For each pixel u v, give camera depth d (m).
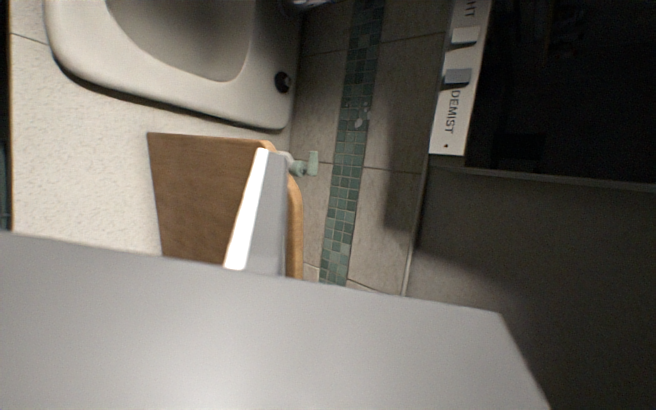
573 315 0.401
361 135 0.586
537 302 0.425
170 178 0.416
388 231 0.555
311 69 0.660
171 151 0.398
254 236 0.057
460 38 0.347
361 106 0.584
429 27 0.499
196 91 0.468
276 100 0.611
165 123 0.460
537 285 0.424
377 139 0.564
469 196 0.477
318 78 0.649
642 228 0.359
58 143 0.362
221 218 0.351
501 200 0.449
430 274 0.519
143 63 0.401
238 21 0.557
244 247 0.054
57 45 0.331
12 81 0.322
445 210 0.500
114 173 0.416
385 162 0.555
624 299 0.370
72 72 0.353
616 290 0.374
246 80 0.542
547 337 0.419
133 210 0.445
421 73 0.509
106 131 0.400
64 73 0.355
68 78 0.359
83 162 0.385
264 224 0.062
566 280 0.404
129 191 0.436
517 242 0.438
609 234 0.377
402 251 0.539
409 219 0.529
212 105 0.495
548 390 0.420
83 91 0.372
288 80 0.594
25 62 0.327
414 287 0.537
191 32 0.565
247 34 0.543
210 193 0.356
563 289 0.407
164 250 0.482
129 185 0.434
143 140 0.439
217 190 0.344
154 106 0.443
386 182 0.555
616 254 0.373
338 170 0.622
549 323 0.417
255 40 0.543
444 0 0.483
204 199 0.367
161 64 0.421
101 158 0.400
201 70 0.574
